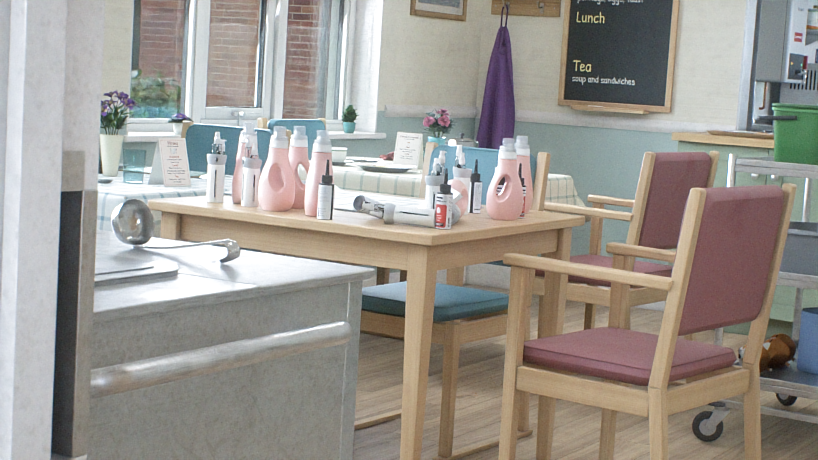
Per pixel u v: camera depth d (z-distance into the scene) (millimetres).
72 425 987
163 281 1581
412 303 3761
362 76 7352
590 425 5040
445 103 7893
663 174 5358
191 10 6319
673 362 3750
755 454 4005
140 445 1467
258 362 1620
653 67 7640
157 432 1487
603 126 7802
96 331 1396
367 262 3843
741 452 4794
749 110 7620
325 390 1739
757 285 3895
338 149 5949
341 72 7340
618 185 7789
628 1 7689
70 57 948
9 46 903
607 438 4280
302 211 4072
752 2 7431
